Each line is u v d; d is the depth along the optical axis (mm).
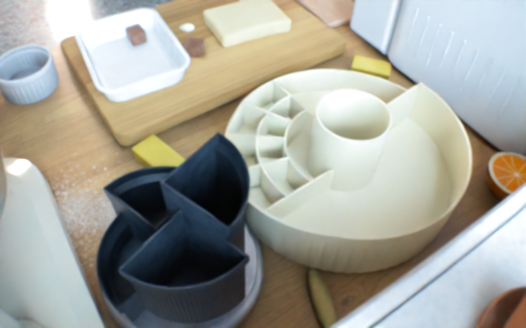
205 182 405
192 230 368
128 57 621
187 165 363
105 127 571
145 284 312
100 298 418
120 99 550
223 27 642
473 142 581
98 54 624
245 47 649
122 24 650
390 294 257
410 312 250
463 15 519
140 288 342
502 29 480
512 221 295
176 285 404
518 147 541
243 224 374
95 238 462
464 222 495
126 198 422
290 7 731
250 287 409
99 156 538
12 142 547
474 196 520
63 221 460
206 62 621
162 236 349
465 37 530
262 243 468
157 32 649
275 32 668
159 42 644
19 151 538
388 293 258
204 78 598
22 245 410
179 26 670
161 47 637
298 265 453
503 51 492
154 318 384
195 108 566
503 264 272
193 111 568
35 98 593
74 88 621
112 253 402
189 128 575
